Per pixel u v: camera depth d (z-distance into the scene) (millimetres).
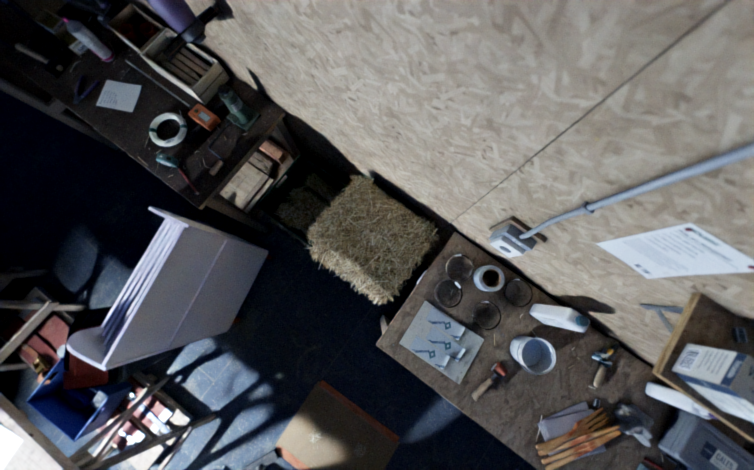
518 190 689
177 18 755
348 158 1297
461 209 991
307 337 1863
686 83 321
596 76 372
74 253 1956
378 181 1305
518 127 526
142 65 1317
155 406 1692
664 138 384
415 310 1121
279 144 1990
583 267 803
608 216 573
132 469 1719
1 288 1732
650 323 832
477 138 623
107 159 2084
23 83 1500
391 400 1796
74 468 1060
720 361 501
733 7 256
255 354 1842
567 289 998
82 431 1518
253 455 1736
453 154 735
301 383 1811
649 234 543
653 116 370
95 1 1316
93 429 1603
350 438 1753
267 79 1105
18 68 1311
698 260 522
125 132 1255
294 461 1728
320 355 1843
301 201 1537
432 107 630
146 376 1778
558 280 982
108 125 1261
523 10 361
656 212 492
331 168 1644
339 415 1776
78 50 1308
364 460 1731
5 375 1812
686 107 340
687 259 536
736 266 482
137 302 1029
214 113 1243
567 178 556
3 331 1766
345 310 1895
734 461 964
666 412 1058
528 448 1034
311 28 664
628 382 1076
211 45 1178
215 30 1022
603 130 428
